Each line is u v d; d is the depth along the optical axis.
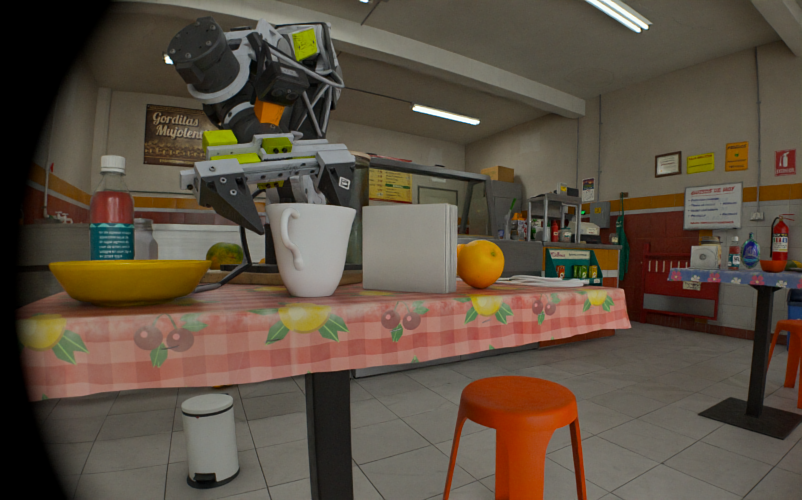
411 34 3.871
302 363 0.327
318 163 0.467
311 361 0.332
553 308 0.498
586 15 3.452
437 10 3.449
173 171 5.241
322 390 0.653
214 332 0.289
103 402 1.861
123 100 4.760
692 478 1.393
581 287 0.602
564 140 5.884
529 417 0.877
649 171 4.787
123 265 0.277
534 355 3.212
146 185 5.056
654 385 2.485
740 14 3.165
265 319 0.310
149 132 5.005
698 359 3.130
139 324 0.260
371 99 5.634
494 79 4.600
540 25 3.665
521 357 3.140
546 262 3.389
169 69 4.303
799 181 3.468
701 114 4.216
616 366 2.924
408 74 4.815
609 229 5.288
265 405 2.023
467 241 2.917
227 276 0.498
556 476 1.434
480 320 0.434
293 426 1.791
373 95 5.485
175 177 5.263
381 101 5.715
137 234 0.558
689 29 3.527
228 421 1.320
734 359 3.117
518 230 3.326
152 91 4.886
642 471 1.458
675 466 1.486
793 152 3.489
